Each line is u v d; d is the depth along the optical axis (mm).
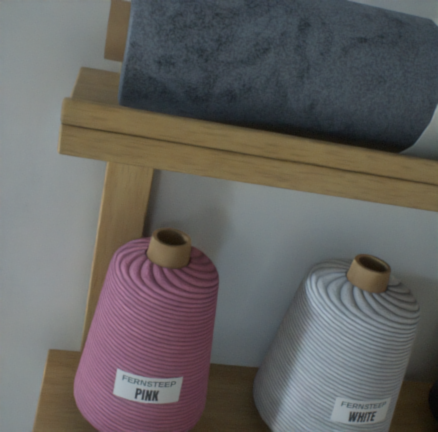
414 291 595
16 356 576
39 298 548
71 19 440
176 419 454
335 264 493
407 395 604
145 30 315
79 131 319
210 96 340
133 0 316
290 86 338
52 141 481
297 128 365
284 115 352
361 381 451
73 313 560
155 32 316
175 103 344
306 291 469
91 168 496
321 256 563
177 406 449
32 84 458
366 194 358
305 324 464
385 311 445
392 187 357
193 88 335
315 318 456
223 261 553
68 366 538
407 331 447
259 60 329
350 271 470
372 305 447
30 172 491
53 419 480
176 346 426
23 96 462
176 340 424
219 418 520
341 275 474
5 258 525
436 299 603
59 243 524
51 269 536
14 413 608
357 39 339
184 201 520
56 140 481
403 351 455
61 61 453
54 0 433
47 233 519
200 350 444
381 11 361
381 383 456
